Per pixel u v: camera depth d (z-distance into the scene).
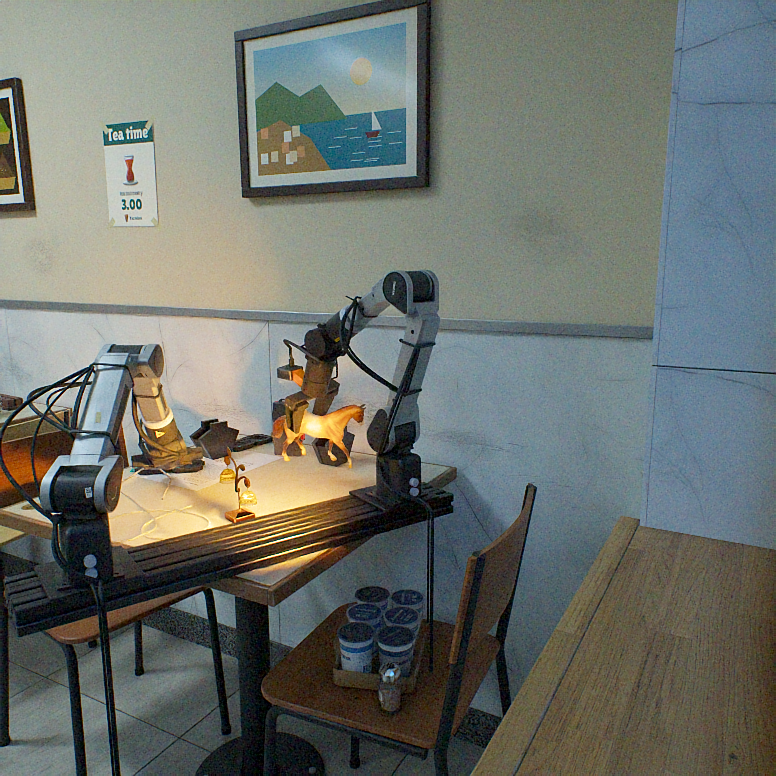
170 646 2.251
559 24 1.396
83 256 2.220
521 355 1.555
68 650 1.491
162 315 2.092
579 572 1.577
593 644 0.757
